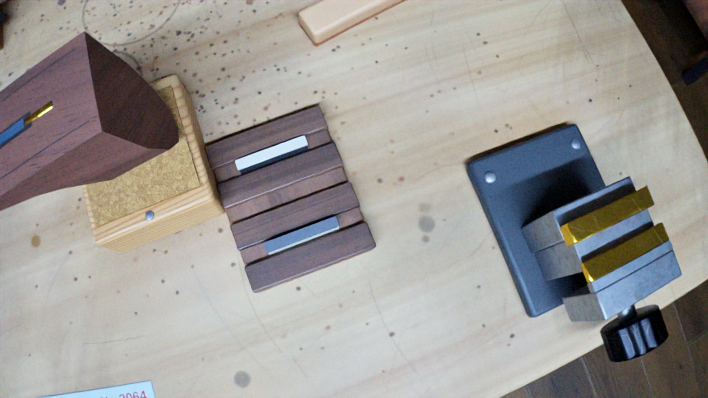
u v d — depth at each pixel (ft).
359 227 1.054
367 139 1.143
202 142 1.086
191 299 1.051
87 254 1.063
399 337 1.048
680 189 1.144
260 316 1.049
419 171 1.130
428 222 1.104
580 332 1.058
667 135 1.176
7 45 1.182
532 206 1.079
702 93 4.459
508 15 1.233
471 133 1.154
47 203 1.086
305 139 1.074
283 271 1.029
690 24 4.659
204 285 1.059
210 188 0.979
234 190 1.064
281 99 1.158
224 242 1.081
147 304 1.045
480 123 1.161
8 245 1.059
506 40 1.215
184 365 1.019
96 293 1.045
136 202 0.952
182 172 0.968
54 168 0.703
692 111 4.402
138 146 0.771
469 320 1.060
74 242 1.068
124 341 1.024
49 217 1.079
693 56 4.559
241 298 1.056
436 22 1.219
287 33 1.199
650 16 4.640
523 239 1.062
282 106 1.155
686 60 4.540
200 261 1.070
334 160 1.085
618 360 0.881
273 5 1.216
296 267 1.032
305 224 1.053
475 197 1.120
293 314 1.052
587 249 0.869
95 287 1.048
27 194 0.743
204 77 1.167
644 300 1.078
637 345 0.846
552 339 1.054
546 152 1.109
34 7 1.211
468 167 1.103
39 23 1.198
